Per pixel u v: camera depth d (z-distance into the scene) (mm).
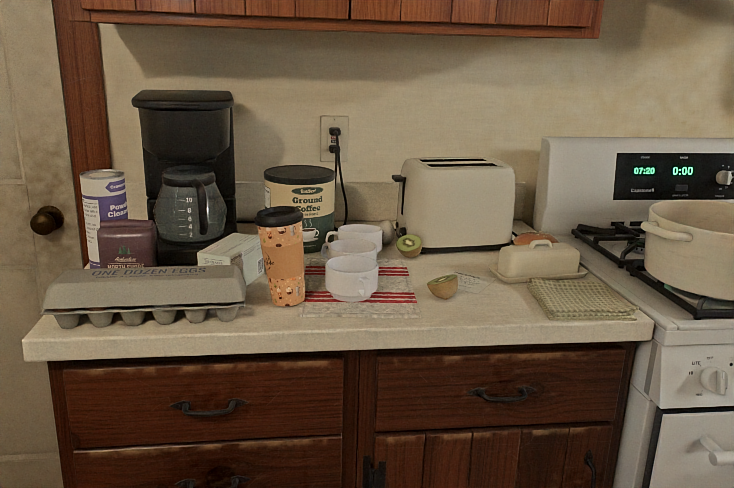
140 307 1020
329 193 1350
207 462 1079
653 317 1097
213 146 1220
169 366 1017
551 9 1213
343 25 1191
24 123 1464
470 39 1530
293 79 1506
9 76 1433
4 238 1537
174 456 1067
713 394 1093
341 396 1074
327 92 1525
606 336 1074
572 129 1632
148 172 1350
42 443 1727
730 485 1138
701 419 1085
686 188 1569
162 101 1156
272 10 1151
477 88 1569
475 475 1159
